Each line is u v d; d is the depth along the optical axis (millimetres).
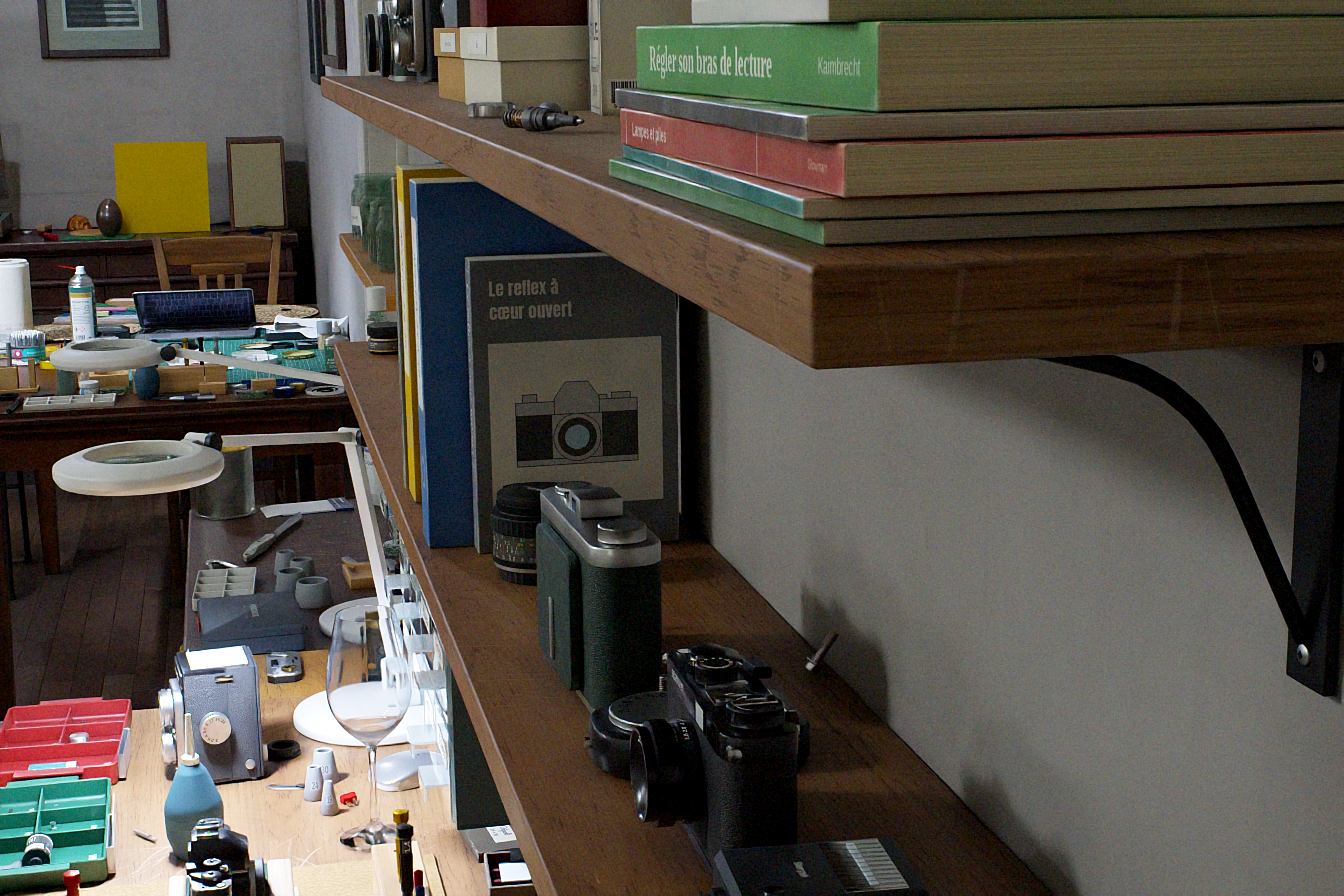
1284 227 470
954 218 449
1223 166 456
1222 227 465
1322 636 592
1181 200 457
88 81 7190
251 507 3370
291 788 2064
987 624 873
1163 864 717
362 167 4296
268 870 1724
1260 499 634
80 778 2073
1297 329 436
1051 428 792
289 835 1948
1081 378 762
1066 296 422
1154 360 701
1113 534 742
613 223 611
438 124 1076
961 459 892
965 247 438
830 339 412
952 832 877
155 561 5980
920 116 444
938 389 916
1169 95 462
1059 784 805
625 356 1348
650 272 562
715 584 1271
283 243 6974
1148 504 712
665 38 605
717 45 554
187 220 7055
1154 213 461
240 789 2068
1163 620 705
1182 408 575
